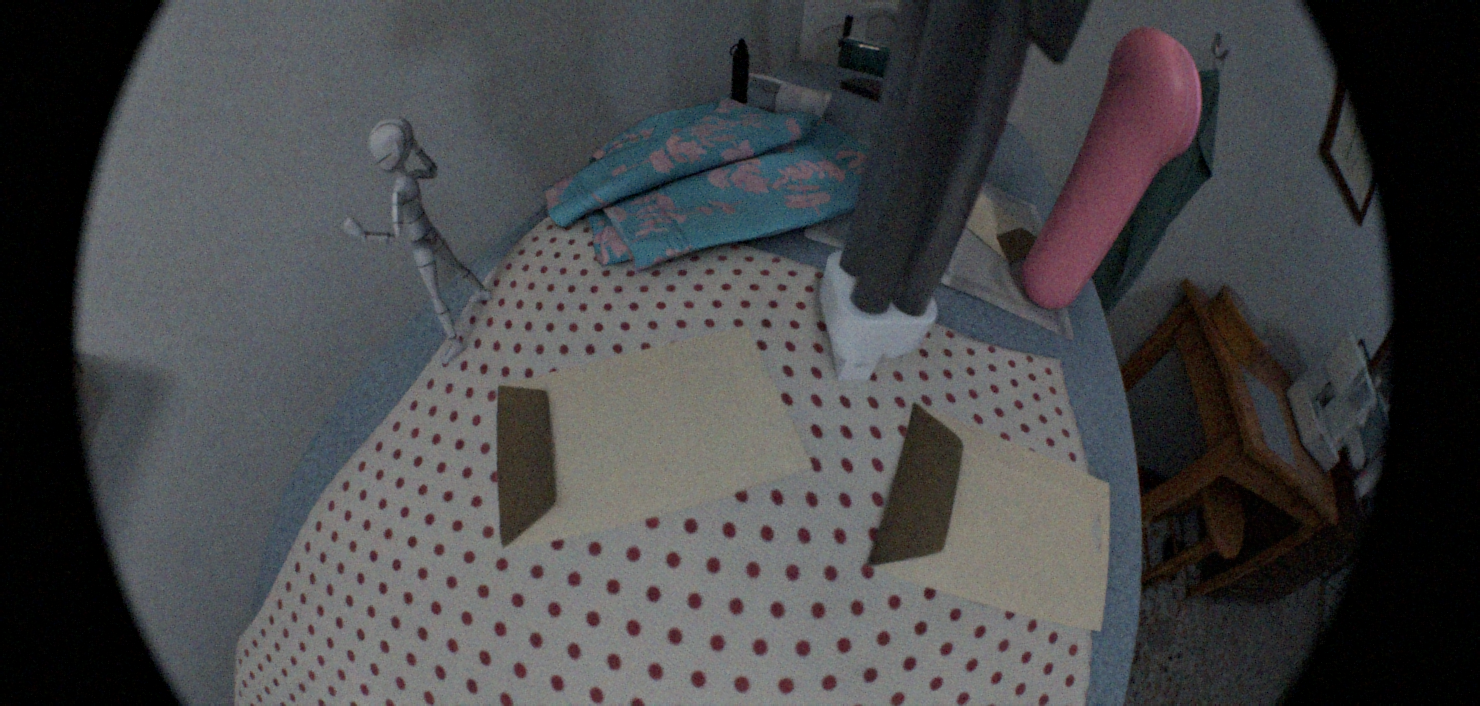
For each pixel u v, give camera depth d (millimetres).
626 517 110
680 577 100
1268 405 266
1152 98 74
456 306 166
